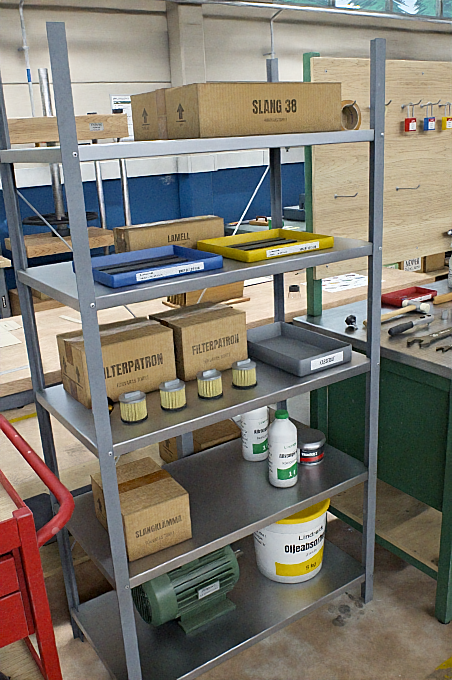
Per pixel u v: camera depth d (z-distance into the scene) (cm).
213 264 150.1
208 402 161.2
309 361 174.4
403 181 227.3
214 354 178.7
